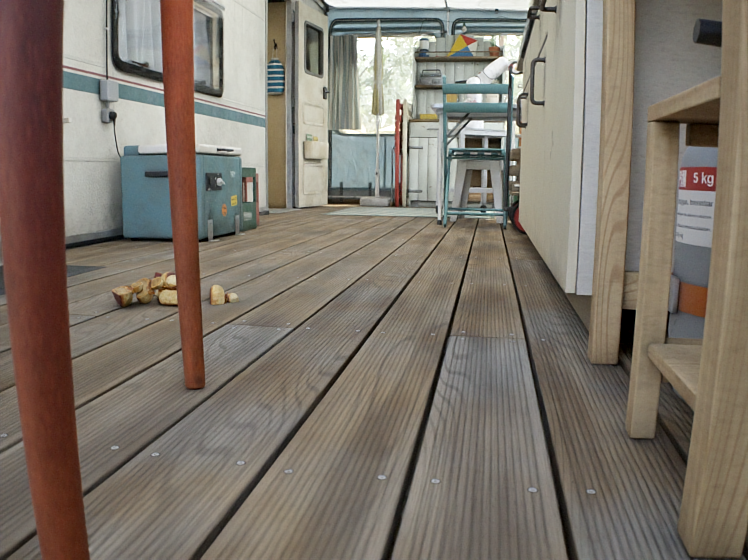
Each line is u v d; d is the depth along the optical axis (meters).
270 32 5.451
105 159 2.800
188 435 0.723
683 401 0.839
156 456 0.664
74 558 0.375
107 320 1.293
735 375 0.447
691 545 0.474
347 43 6.349
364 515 0.557
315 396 0.864
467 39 6.118
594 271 1.018
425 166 6.015
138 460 0.653
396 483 0.618
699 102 0.505
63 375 0.360
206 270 1.989
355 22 6.361
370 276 1.896
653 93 1.001
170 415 0.784
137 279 1.810
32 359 0.347
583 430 0.747
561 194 1.182
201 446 0.694
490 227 3.767
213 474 0.628
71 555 0.373
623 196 0.965
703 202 0.772
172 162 0.822
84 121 2.630
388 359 1.046
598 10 0.995
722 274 0.448
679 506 0.560
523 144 2.576
